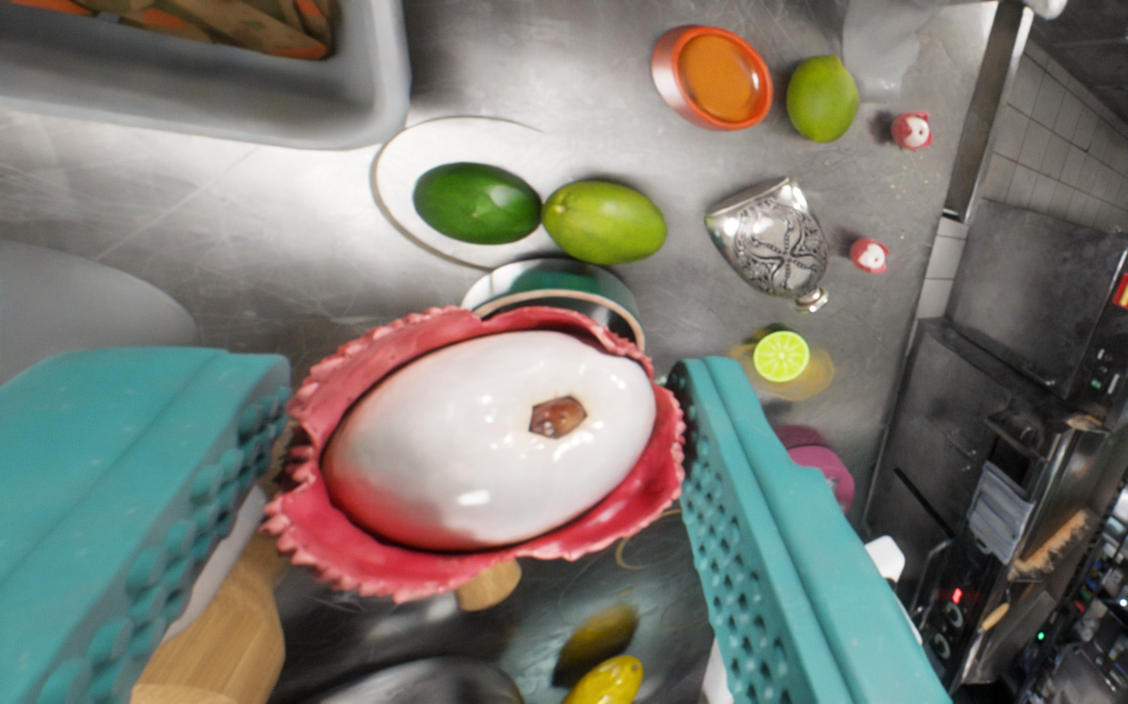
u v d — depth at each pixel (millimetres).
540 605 347
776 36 298
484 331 54
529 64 223
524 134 232
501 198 221
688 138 286
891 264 468
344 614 262
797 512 54
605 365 54
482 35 208
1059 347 1438
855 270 436
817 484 60
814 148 351
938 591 1712
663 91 247
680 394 71
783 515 53
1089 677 4245
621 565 385
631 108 259
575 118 244
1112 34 1323
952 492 1609
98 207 161
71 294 165
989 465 1326
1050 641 3869
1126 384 1258
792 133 334
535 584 337
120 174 162
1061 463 1427
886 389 555
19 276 157
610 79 247
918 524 1748
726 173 312
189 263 179
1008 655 1804
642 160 274
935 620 1730
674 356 340
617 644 418
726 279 345
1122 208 2967
